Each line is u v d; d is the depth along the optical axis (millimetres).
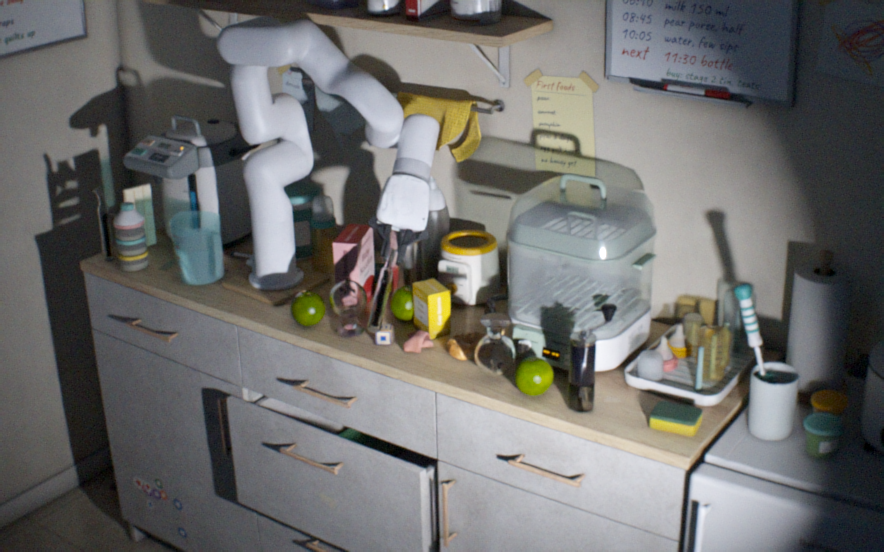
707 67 2294
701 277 2436
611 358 2284
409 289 2520
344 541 2490
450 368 2328
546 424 2151
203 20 3065
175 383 2768
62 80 3140
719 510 1941
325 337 2463
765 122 2266
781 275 2330
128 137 3370
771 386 2002
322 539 2531
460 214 2752
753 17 2212
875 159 2157
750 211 2333
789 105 2212
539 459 2189
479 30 2379
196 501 2860
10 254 3080
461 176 2721
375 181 2873
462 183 2724
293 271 2698
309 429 2458
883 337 2237
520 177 2628
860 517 1808
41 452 3261
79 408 3363
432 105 2623
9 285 3092
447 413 2289
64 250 3236
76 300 3299
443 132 2598
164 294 2690
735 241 2370
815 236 2267
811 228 2268
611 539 2143
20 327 3142
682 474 2015
